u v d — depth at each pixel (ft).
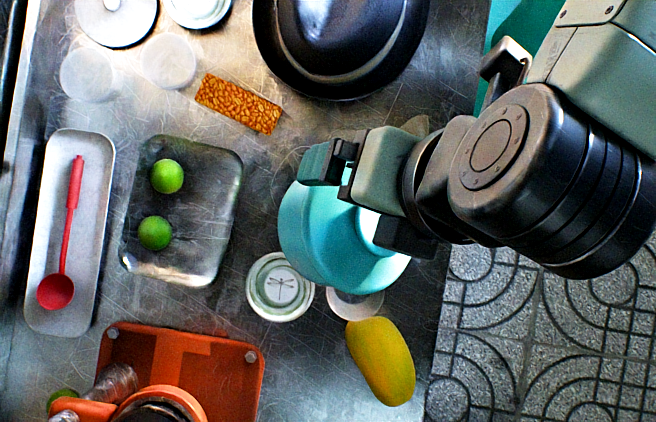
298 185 1.733
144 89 2.915
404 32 2.874
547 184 0.839
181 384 2.855
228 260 2.902
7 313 2.844
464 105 2.871
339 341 2.887
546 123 0.844
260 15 2.877
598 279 5.637
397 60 2.866
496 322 5.664
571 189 0.849
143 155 2.877
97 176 2.911
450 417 5.674
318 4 2.544
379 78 2.866
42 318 2.911
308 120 2.892
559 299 5.647
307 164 1.532
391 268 1.718
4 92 2.764
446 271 2.874
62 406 2.327
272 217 2.897
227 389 2.849
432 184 1.084
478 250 5.669
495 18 5.625
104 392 2.601
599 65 0.844
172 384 2.856
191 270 2.898
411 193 1.167
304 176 1.524
